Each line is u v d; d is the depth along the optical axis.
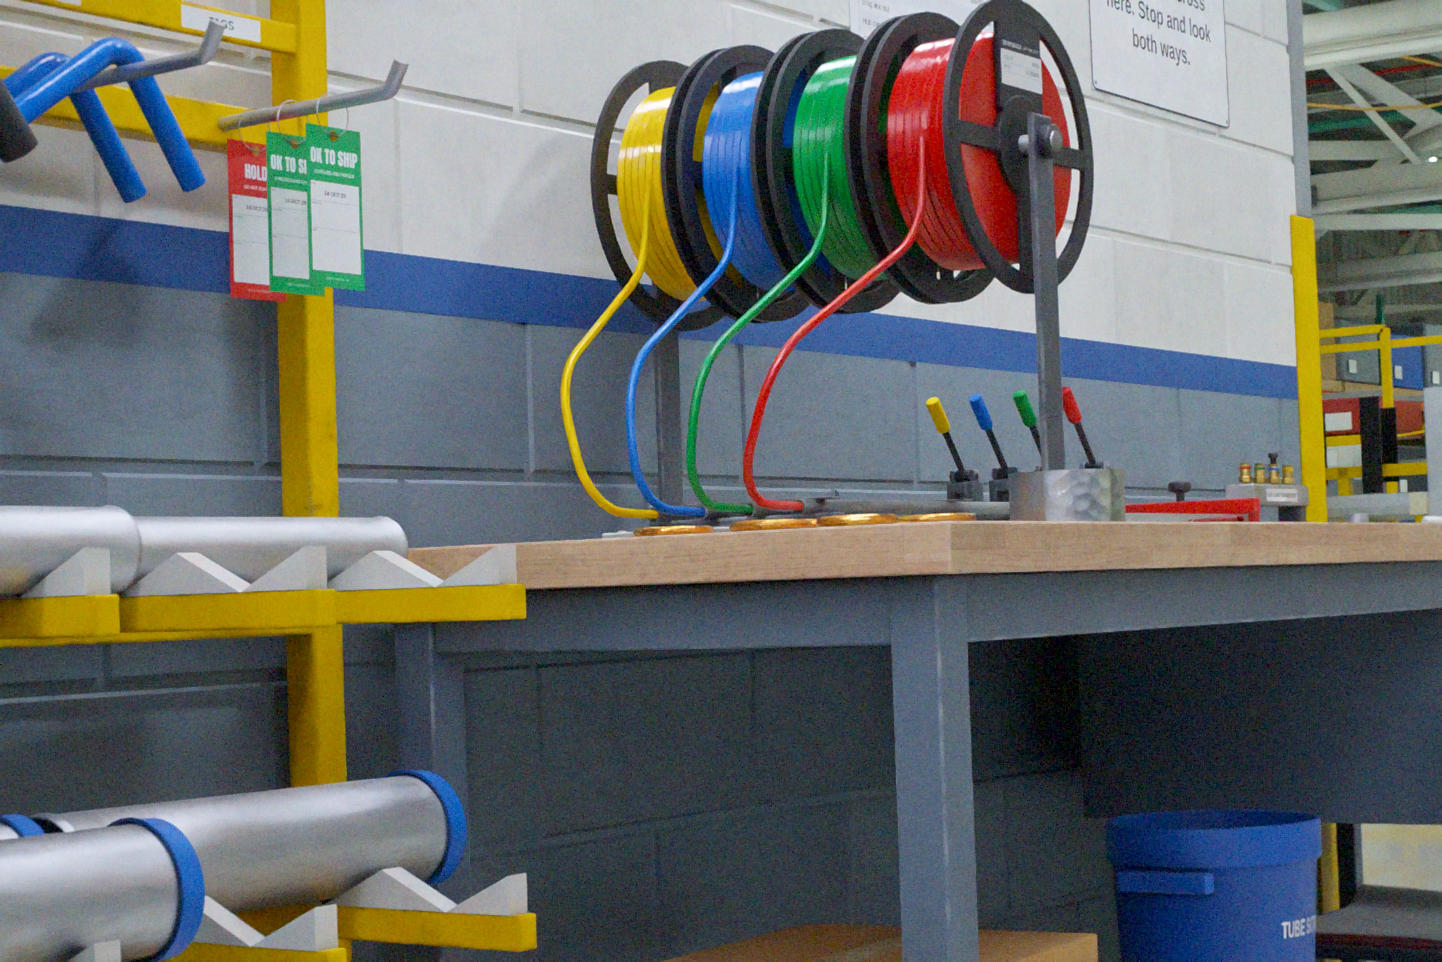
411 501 2.691
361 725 2.613
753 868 3.151
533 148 2.882
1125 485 4.007
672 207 2.783
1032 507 2.431
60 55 2.221
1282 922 3.123
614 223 2.995
